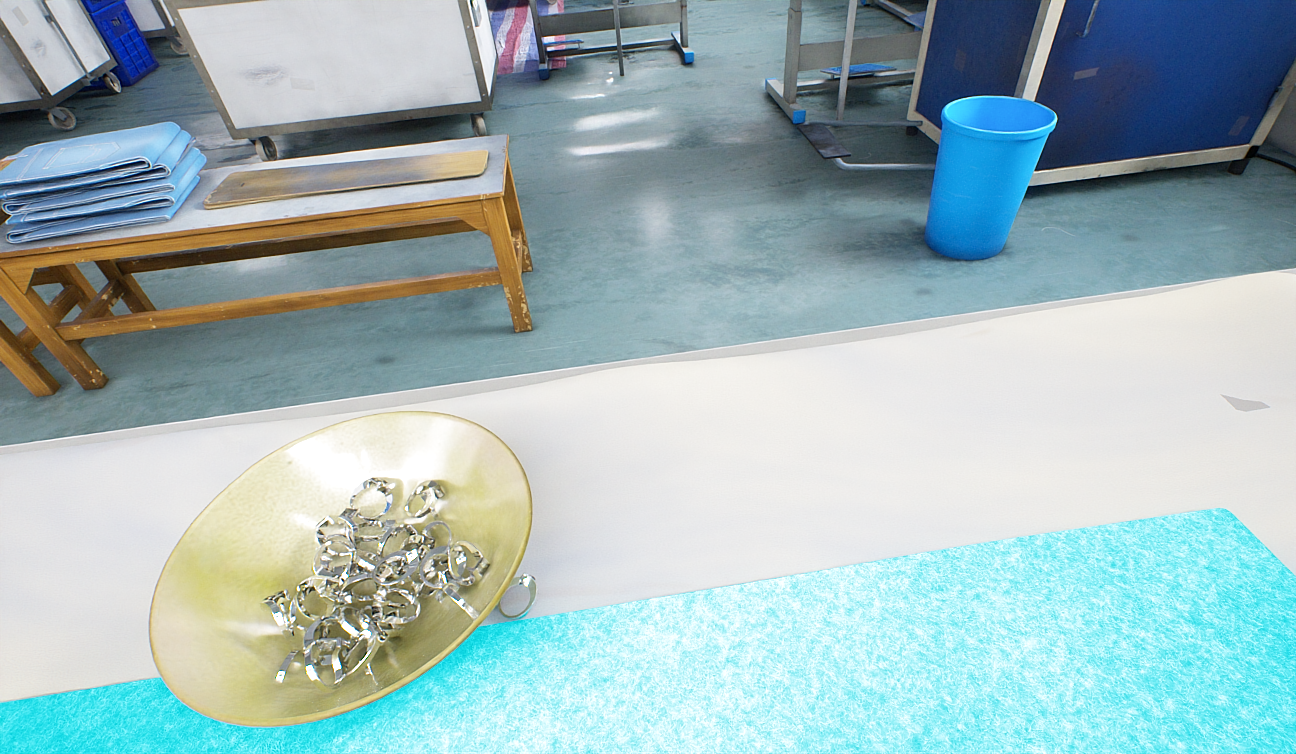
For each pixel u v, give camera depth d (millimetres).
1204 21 1985
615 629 318
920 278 2005
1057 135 2169
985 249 2032
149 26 4594
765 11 4616
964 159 1872
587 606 332
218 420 460
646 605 327
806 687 292
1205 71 2091
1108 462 378
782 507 370
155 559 373
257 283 2255
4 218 1795
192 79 4296
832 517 363
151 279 2327
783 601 323
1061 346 444
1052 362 436
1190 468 371
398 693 302
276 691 273
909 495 370
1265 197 2228
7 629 345
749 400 427
